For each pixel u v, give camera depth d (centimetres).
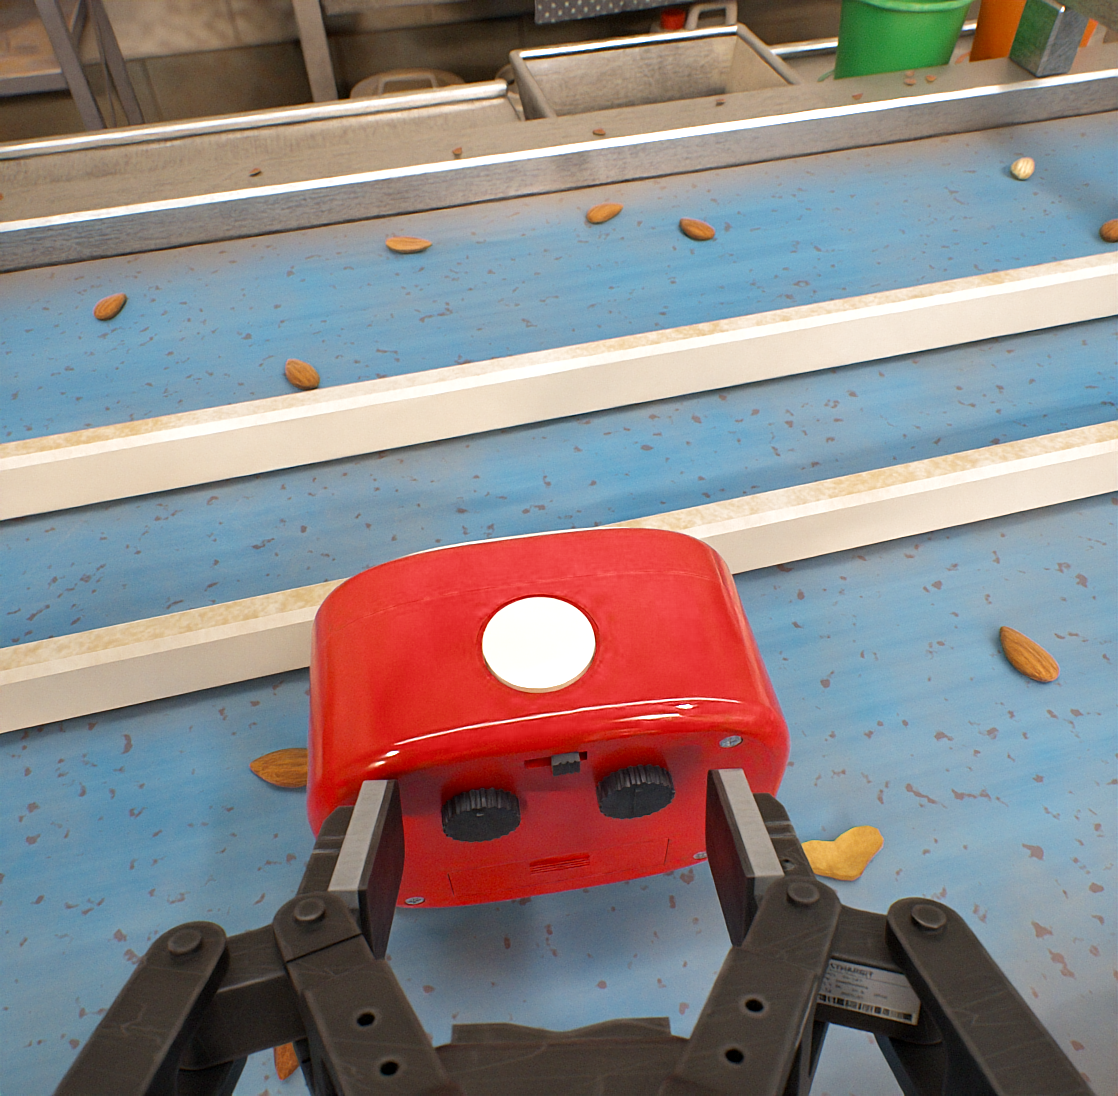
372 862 16.2
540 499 37.1
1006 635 31.7
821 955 13.7
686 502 36.9
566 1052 12.3
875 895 26.3
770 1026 11.9
